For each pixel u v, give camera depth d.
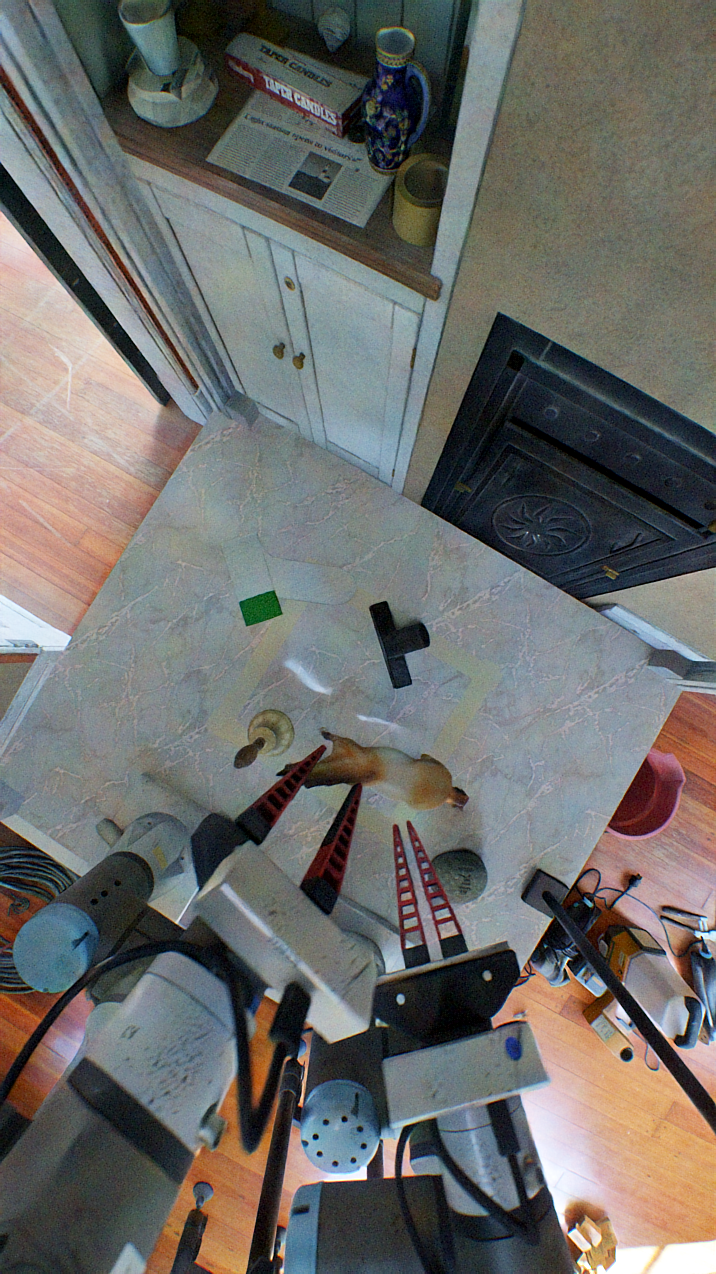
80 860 0.573
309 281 0.632
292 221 0.532
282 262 0.622
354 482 0.590
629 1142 1.219
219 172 0.523
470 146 0.364
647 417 0.538
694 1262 1.197
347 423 1.013
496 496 0.931
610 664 0.576
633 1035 1.235
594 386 0.539
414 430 0.874
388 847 0.568
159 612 0.584
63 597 1.308
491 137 0.351
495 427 0.726
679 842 1.260
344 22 0.501
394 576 0.584
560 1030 1.238
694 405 0.484
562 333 0.493
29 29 0.198
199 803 0.572
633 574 0.922
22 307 1.354
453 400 0.717
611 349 0.477
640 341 0.450
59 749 0.577
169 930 0.406
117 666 0.581
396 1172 0.210
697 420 0.499
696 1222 1.204
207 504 0.591
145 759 0.575
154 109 0.508
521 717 0.574
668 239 0.350
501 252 0.441
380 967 0.522
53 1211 0.093
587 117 0.303
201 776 0.574
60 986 0.345
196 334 0.453
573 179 0.347
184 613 0.584
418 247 0.516
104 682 0.581
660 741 1.274
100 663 0.582
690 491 0.614
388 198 0.520
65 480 1.325
